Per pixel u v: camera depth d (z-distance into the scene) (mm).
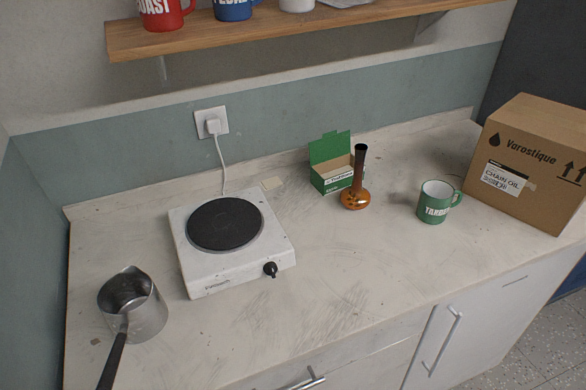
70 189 972
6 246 679
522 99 980
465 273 860
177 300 822
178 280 863
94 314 800
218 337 755
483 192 1020
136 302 817
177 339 753
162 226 996
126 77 857
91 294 838
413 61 1143
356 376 981
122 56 645
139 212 1039
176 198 1081
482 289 941
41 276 786
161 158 1018
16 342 619
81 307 813
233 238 863
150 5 669
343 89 1108
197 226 895
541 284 1101
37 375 653
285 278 861
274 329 766
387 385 1135
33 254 779
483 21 1152
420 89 1224
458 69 1234
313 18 750
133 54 650
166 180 1067
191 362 717
